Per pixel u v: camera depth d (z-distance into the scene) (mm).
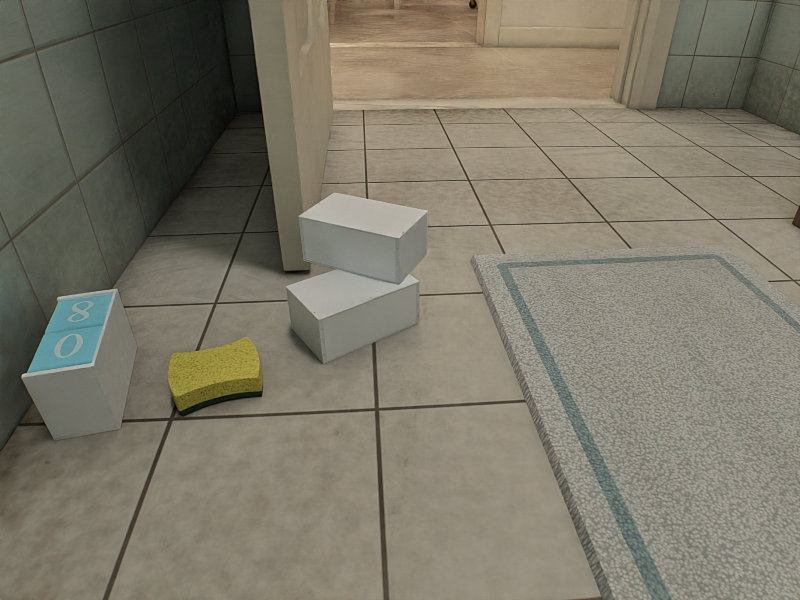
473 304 676
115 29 727
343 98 1597
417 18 3558
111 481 445
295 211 679
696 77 1508
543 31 2477
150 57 852
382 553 396
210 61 1202
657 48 1440
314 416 513
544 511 426
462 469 461
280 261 764
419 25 3211
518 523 417
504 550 398
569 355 575
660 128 1365
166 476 451
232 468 460
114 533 405
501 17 2438
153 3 867
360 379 557
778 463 451
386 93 1655
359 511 426
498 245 809
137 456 468
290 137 627
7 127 494
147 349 595
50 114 568
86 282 637
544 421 494
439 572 383
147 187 831
